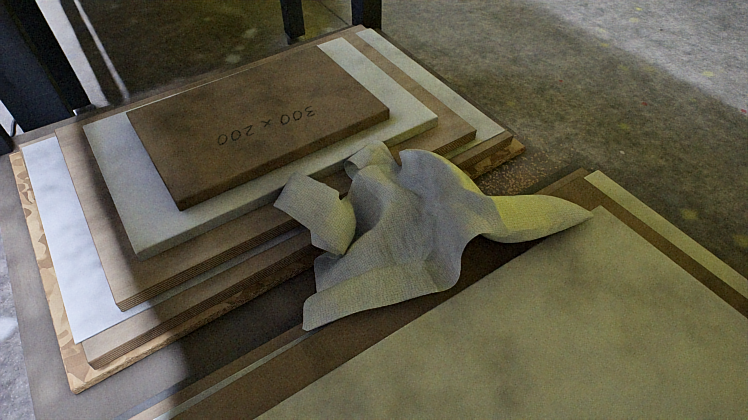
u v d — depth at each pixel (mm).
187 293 528
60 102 828
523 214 449
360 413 365
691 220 835
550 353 395
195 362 506
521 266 452
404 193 562
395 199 555
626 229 480
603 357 393
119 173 598
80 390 484
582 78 1117
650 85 1097
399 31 1264
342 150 623
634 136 981
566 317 416
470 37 1241
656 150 953
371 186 576
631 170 917
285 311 545
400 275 457
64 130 681
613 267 450
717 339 402
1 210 648
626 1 1365
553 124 1008
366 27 946
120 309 505
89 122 693
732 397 371
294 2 1139
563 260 456
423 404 369
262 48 1213
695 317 416
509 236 436
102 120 667
